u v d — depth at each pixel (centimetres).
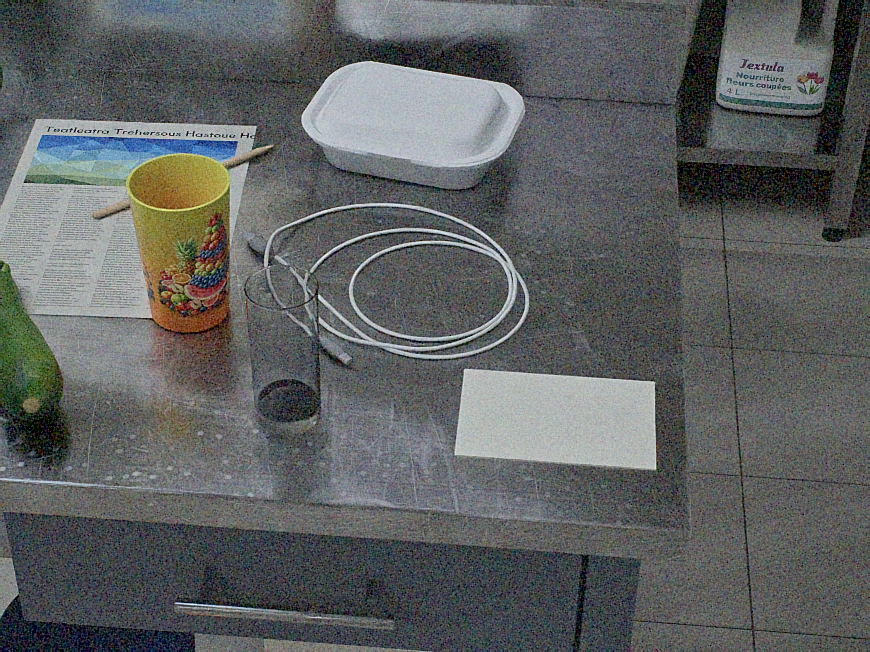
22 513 132.8
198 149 161.2
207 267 136.2
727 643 232.7
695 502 253.7
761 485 256.7
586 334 140.7
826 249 303.4
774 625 235.3
